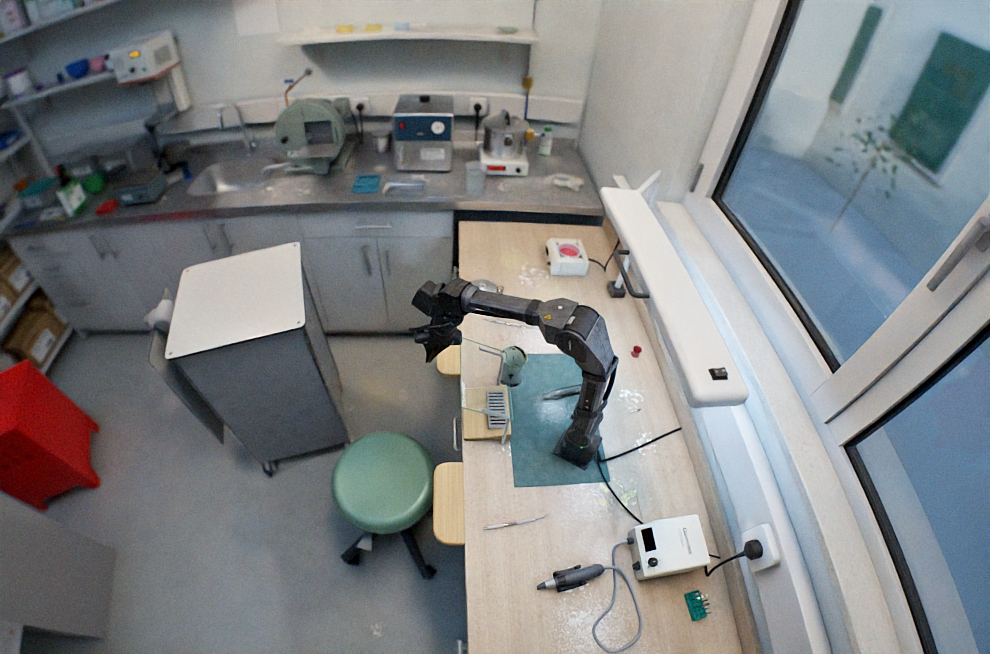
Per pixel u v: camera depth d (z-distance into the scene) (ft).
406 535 4.829
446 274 6.190
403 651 4.177
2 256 5.091
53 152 5.430
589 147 5.995
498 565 2.646
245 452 5.729
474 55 5.451
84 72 4.361
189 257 5.589
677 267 2.319
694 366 1.823
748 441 2.440
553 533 2.813
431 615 4.495
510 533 2.804
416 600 4.607
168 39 4.496
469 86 5.819
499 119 5.331
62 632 3.032
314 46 5.148
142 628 3.824
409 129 5.139
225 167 5.928
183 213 4.925
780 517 2.081
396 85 5.738
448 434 6.223
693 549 2.475
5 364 5.300
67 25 4.026
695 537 2.531
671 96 3.492
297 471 5.626
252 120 5.766
